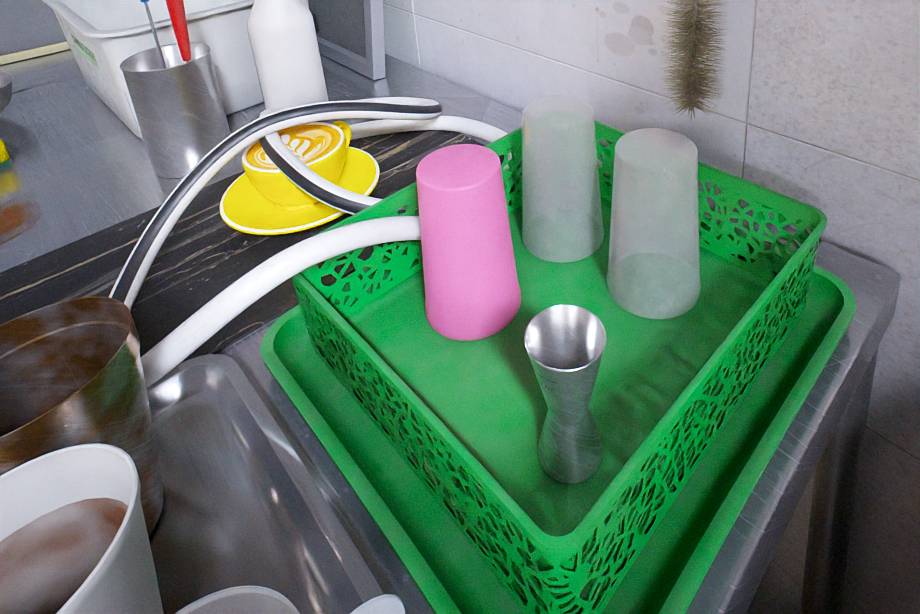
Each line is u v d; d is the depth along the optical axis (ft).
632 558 0.999
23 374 1.087
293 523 1.095
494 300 1.436
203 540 1.098
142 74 2.061
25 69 3.282
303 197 1.883
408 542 1.020
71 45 2.889
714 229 1.641
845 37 1.614
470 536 1.066
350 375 1.286
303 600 1.008
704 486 1.131
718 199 1.617
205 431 1.281
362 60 3.011
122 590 0.747
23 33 3.412
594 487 1.124
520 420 1.250
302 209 1.936
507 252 1.454
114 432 0.992
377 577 1.036
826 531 1.874
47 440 0.904
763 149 1.886
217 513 1.135
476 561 1.039
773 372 1.345
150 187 2.160
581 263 1.673
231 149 1.820
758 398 1.289
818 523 1.891
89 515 0.860
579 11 2.275
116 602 0.740
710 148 2.027
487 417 1.260
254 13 2.390
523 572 0.902
